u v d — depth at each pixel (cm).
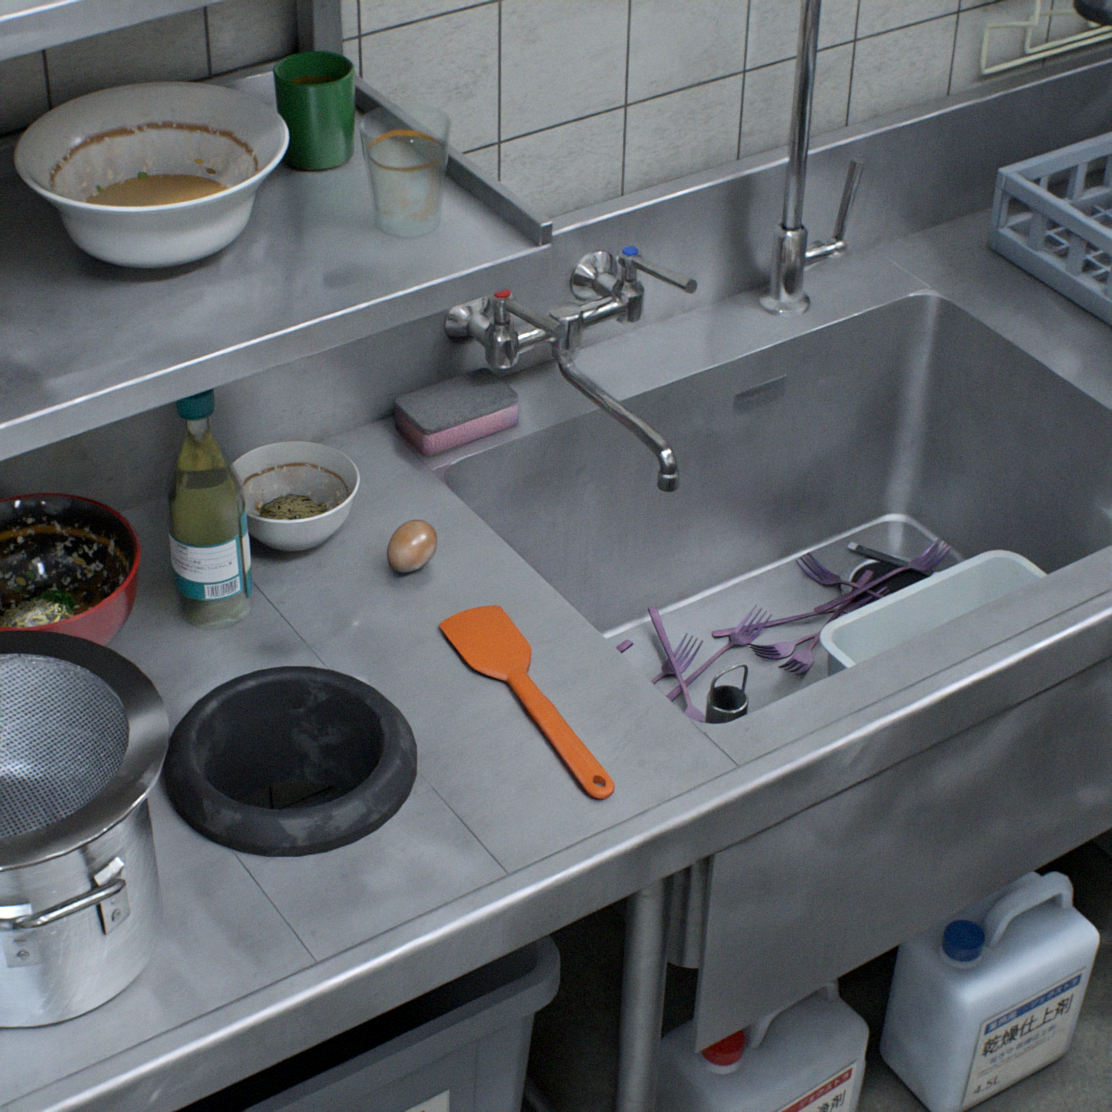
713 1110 224.2
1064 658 190.0
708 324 230.9
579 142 215.5
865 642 225.7
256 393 206.3
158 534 202.4
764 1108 225.0
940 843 196.4
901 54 233.8
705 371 224.4
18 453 153.7
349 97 177.6
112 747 162.2
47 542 193.7
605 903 170.9
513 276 170.8
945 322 237.0
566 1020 259.4
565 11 205.4
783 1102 226.9
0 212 175.3
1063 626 189.0
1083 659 192.0
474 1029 189.6
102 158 172.7
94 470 200.5
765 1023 226.6
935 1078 243.6
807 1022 230.7
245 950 162.7
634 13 210.2
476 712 183.5
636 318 217.7
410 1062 187.0
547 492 220.9
